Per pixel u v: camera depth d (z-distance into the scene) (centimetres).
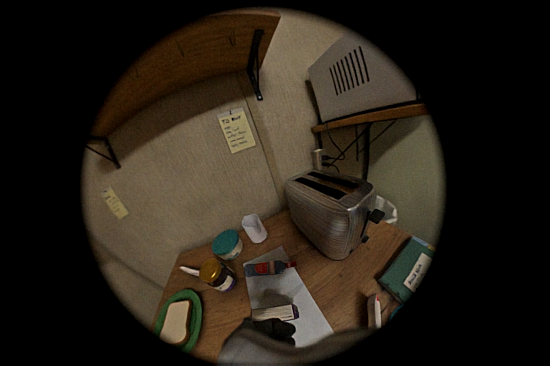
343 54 14.0
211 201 38.4
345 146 50.8
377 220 11.8
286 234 35.3
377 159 48.8
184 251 41.7
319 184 25.0
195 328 11.8
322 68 21.9
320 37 23.6
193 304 17.7
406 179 34.2
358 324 7.6
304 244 29.0
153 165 26.8
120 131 18.1
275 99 32.3
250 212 45.4
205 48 12.4
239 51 16.5
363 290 12.0
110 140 17.1
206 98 25.7
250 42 14.3
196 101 25.0
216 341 10.1
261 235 35.0
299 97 34.2
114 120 14.1
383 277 11.0
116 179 21.9
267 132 36.1
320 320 10.9
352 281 14.6
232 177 37.9
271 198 46.3
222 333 11.6
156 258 37.6
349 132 48.5
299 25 19.6
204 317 15.0
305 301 15.2
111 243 25.6
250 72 25.8
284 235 35.2
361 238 18.4
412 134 24.4
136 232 30.4
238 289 21.6
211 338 10.6
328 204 16.9
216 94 26.2
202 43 10.8
